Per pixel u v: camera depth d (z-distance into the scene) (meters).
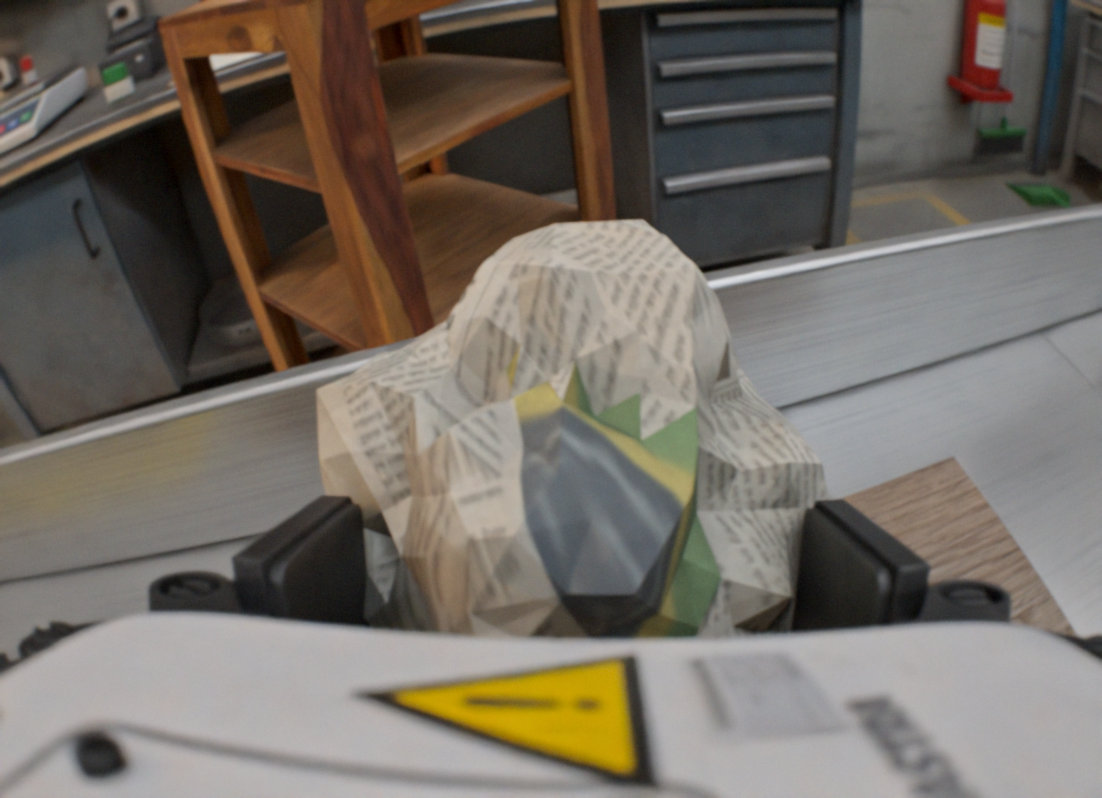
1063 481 0.266
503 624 0.095
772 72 1.437
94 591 0.279
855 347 0.314
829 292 0.289
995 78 1.975
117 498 0.267
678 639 0.106
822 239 1.768
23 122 1.110
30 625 0.261
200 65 0.861
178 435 0.255
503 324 0.123
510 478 0.103
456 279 0.986
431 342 0.130
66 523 0.268
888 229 2.134
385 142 0.694
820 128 1.553
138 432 0.249
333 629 0.059
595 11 0.859
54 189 1.179
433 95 0.909
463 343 0.127
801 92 1.483
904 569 0.082
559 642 0.058
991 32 1.861
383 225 0.736
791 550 0.121
